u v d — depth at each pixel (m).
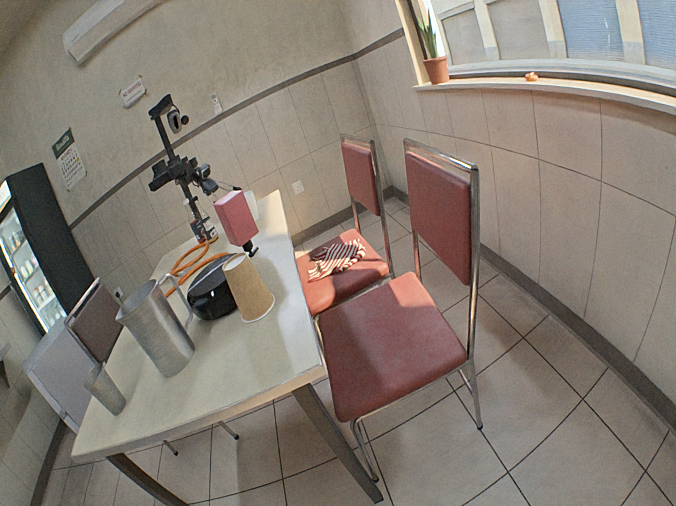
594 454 0.580
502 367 1.055
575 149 0.727
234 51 2.004
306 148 2.450
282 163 2.440
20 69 1.258
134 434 0.424
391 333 0.836
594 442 0.610
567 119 0.713
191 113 2.079
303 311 0.577
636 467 0.434
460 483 0.771
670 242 0.429
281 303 0.627
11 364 1.183
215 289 0.641
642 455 0.444
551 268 1.048
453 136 1.464
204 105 2.090
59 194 1.862
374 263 1.156
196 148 2.190
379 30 1.684
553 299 1.083
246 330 0.592
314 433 1.155
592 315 0.844
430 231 0.777
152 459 1.213
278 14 1.984
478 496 0.705
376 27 1.700
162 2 1.653
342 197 2.688
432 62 1.275
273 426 1.247
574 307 0.949
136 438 0.416
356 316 0.952
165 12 1.697
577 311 0.934
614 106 0.509
